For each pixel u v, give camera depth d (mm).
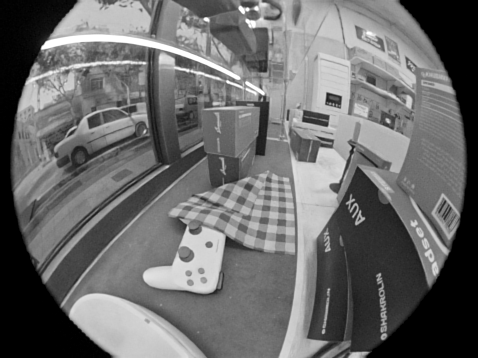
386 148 354
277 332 56
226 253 165
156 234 178
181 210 200
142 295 79
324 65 1138
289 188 308
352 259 68
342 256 86
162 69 202
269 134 802
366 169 90
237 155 258
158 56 180
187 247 132
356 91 1262
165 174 287
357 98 1313
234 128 226
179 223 208
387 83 907
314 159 438
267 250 167
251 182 277
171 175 309
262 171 385
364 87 1176
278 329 59
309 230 195
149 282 89
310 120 594
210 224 174
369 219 66
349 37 871
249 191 268
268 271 137
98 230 113
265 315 80
